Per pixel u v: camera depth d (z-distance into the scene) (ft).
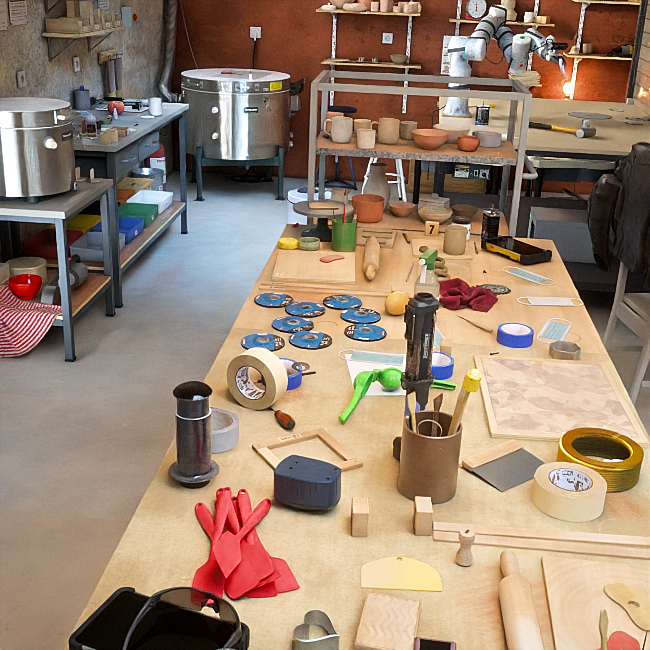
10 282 13.421
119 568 4.757
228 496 5.187
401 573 4.795
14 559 8.894
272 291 8.890
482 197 20.761
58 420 11.596
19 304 13.331
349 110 23.495
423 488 5.397
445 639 4.344
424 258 7.930
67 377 12.789
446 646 3.934
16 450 10.856
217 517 5.039
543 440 6.228
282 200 22.875
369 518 5.276
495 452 5.913
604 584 4.724
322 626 4.396
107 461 10.695
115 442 11.123
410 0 23.334
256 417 6.400
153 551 4.905
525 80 23.102
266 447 5.942
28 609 8.222
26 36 15.349
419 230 11.367
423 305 5.469
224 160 22.285
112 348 13.798
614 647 4.263
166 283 16.670
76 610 8.232
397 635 4.299
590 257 16.259
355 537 5.095
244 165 22.431
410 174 24.018
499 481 5.677
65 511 9.697
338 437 6.172
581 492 5.328
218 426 6.171
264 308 8.442
